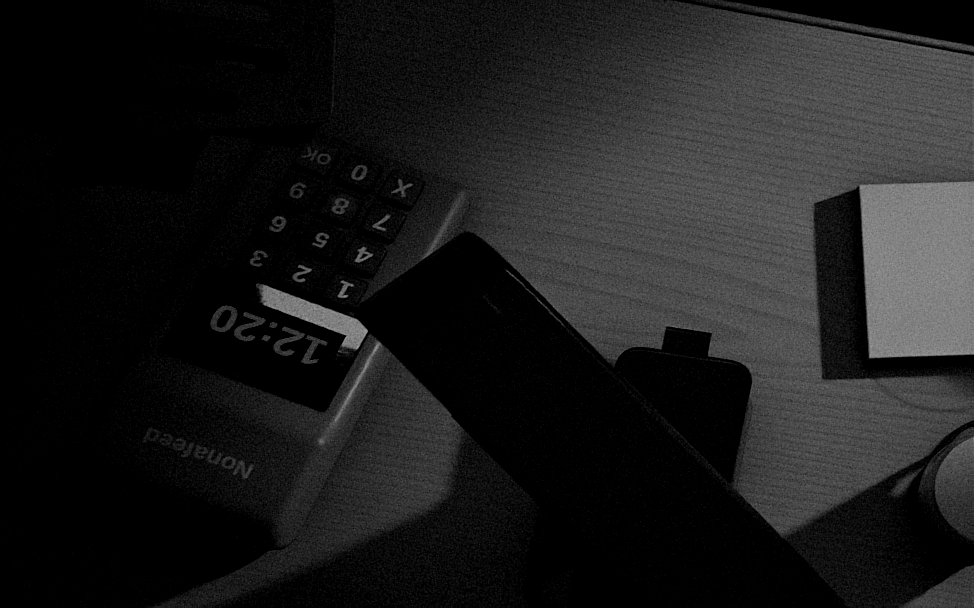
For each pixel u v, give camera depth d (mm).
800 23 931
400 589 908
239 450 855
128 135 614
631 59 925
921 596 920
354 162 891
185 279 876
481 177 919
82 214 909
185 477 853
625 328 919
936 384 925
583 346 656
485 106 920
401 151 918
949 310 916
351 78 918
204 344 869
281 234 881
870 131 929
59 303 907
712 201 924
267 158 891
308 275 878
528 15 923
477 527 911
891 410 923
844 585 918
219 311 873
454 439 913
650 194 922
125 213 910
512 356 654
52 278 907
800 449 920
